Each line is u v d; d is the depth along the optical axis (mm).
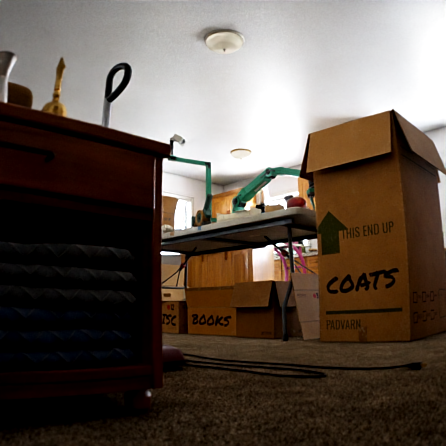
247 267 4669
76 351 707
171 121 5374
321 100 4801
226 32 3464
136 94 4614
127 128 5537
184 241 3168
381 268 2086
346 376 1140
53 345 676
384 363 1325
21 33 3277
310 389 994
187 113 5154
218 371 1361
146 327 810
